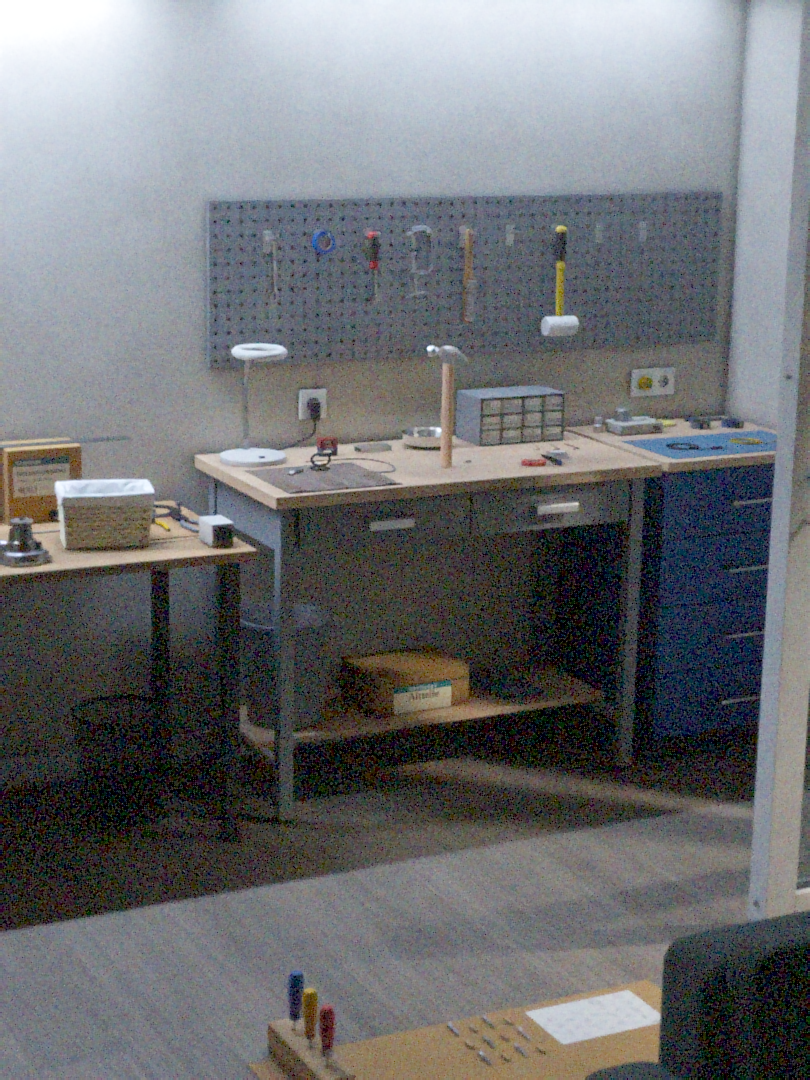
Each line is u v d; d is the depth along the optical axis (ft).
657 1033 14.536
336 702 19.741
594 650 20.620
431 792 19.109
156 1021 14.598
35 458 17.889
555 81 19.947
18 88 17.682
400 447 19.602
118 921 16.220
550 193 20.185
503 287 20.115
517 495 18.600
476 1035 14.456
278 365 19.301
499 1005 14.939
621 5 20.087
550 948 15.889
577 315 20.552
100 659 19.143
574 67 20.005
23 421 18.331
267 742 18.631
